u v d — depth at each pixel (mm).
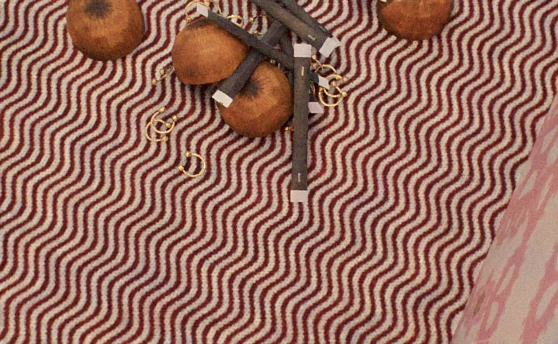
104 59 621
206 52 571
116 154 606
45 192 599
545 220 457
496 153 605
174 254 588
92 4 599
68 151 607
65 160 605
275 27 609
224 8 634
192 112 614
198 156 603
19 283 583
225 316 577
